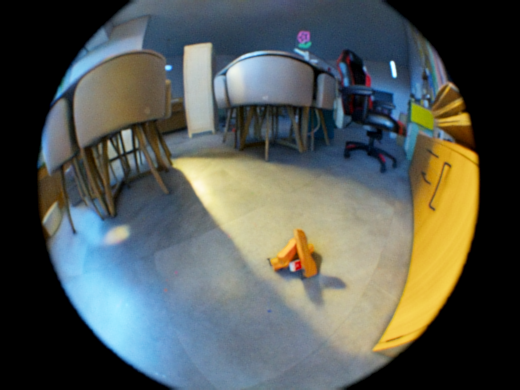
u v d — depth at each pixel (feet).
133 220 1.450
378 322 0.351
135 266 0.866
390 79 8.978
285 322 0.615
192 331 0.499
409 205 1.443
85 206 1.495
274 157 3.420
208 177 2.569
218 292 0.837
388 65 7.855
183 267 1.001
